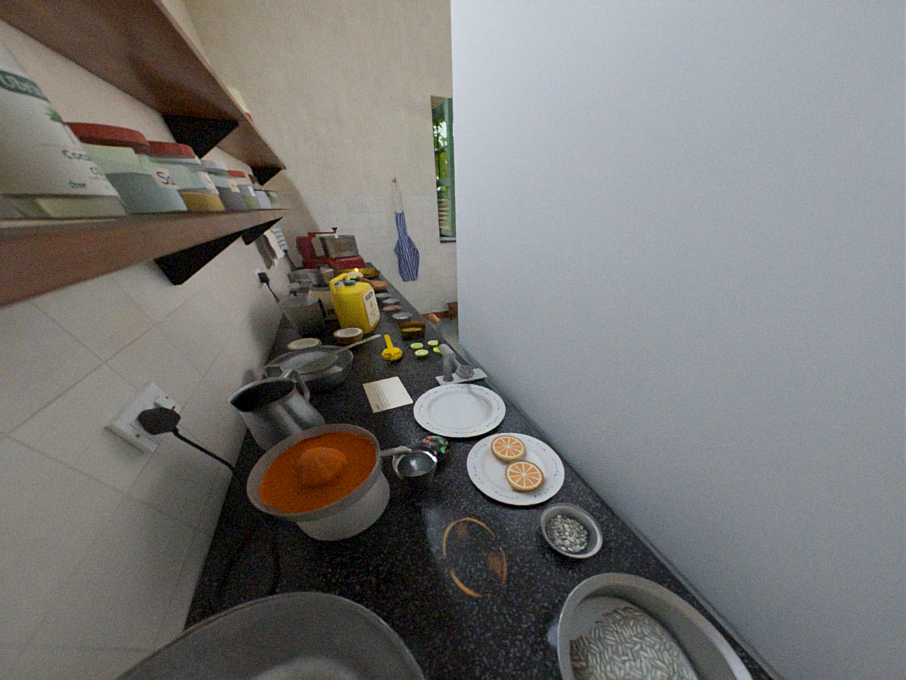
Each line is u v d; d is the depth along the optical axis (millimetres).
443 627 342
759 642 350
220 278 786
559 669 311
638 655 319
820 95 198
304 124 1876
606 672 306
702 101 256
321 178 2087
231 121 800
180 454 431
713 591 390
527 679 304
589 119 361
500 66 481
